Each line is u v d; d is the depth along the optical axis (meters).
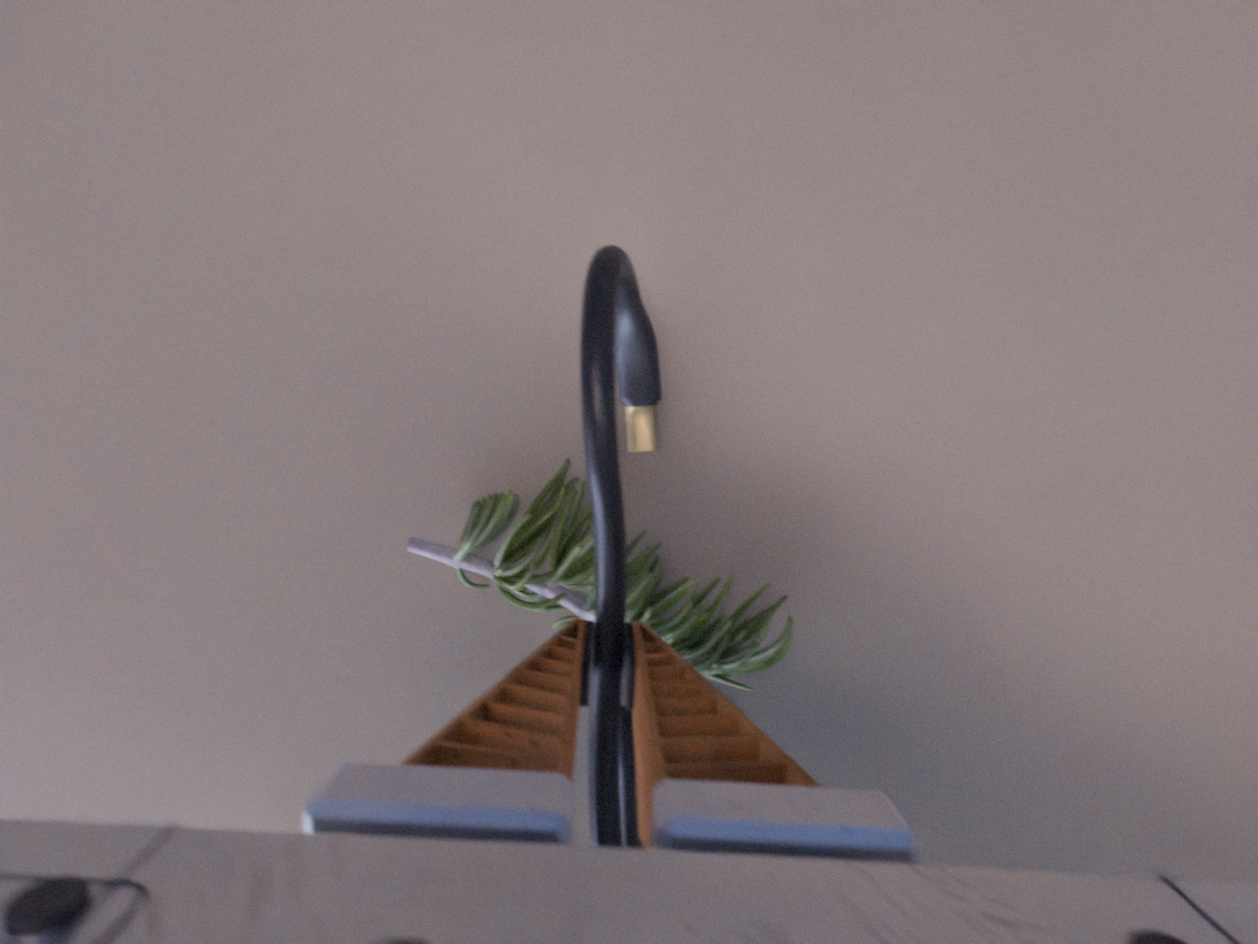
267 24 0.250
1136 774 0.250
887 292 0.241
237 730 0.280
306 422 0.264
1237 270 0.230
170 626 0.278
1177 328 0.234
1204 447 0.237
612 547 0.185
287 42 0.250
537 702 0.145
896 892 0.080
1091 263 0.234
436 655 0.269
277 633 0.274
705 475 0.253
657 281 0.247
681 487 0.254
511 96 0.245
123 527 0.275
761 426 0.249
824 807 0.097
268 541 0.270
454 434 0.259
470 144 0.248
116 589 0.278
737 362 0.248
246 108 0.254
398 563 0.267
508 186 0.248
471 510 0.252
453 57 0.245
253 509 0.270
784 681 0.258
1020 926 0.076
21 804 0.292
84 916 0.069
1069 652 0.248
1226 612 0.242
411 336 0.257
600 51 0.241
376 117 0.250
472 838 0.091
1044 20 0.228
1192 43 0.225
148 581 0.277
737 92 0.238
